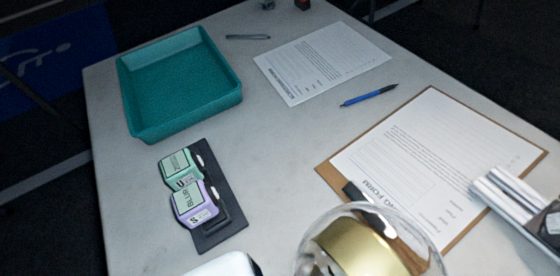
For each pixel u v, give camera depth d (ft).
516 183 1.360
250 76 2.266
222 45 2.606
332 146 1.731
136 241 1.529
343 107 1.916
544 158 1.489
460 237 1.302
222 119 2.010
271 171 1.682
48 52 8.071
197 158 1.433
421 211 1.398
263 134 1.869
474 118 1.694
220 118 2.020
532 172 1.452
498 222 1.327
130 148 1.964
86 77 2.600
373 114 1.841
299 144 1.776
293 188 1.591
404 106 1.829
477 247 1.275
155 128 1.825
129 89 2.238
